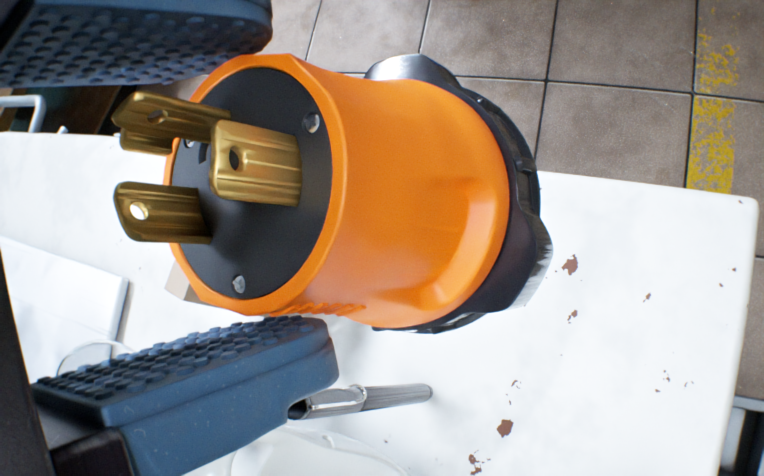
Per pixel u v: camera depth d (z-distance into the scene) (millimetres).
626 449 286
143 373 88
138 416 77
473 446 318
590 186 318
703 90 1085
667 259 295
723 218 287
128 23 85
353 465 318
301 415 207
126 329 431
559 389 306
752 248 279
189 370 87
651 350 291
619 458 287
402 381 340
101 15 80
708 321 282
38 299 467
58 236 484
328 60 1444
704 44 1095
